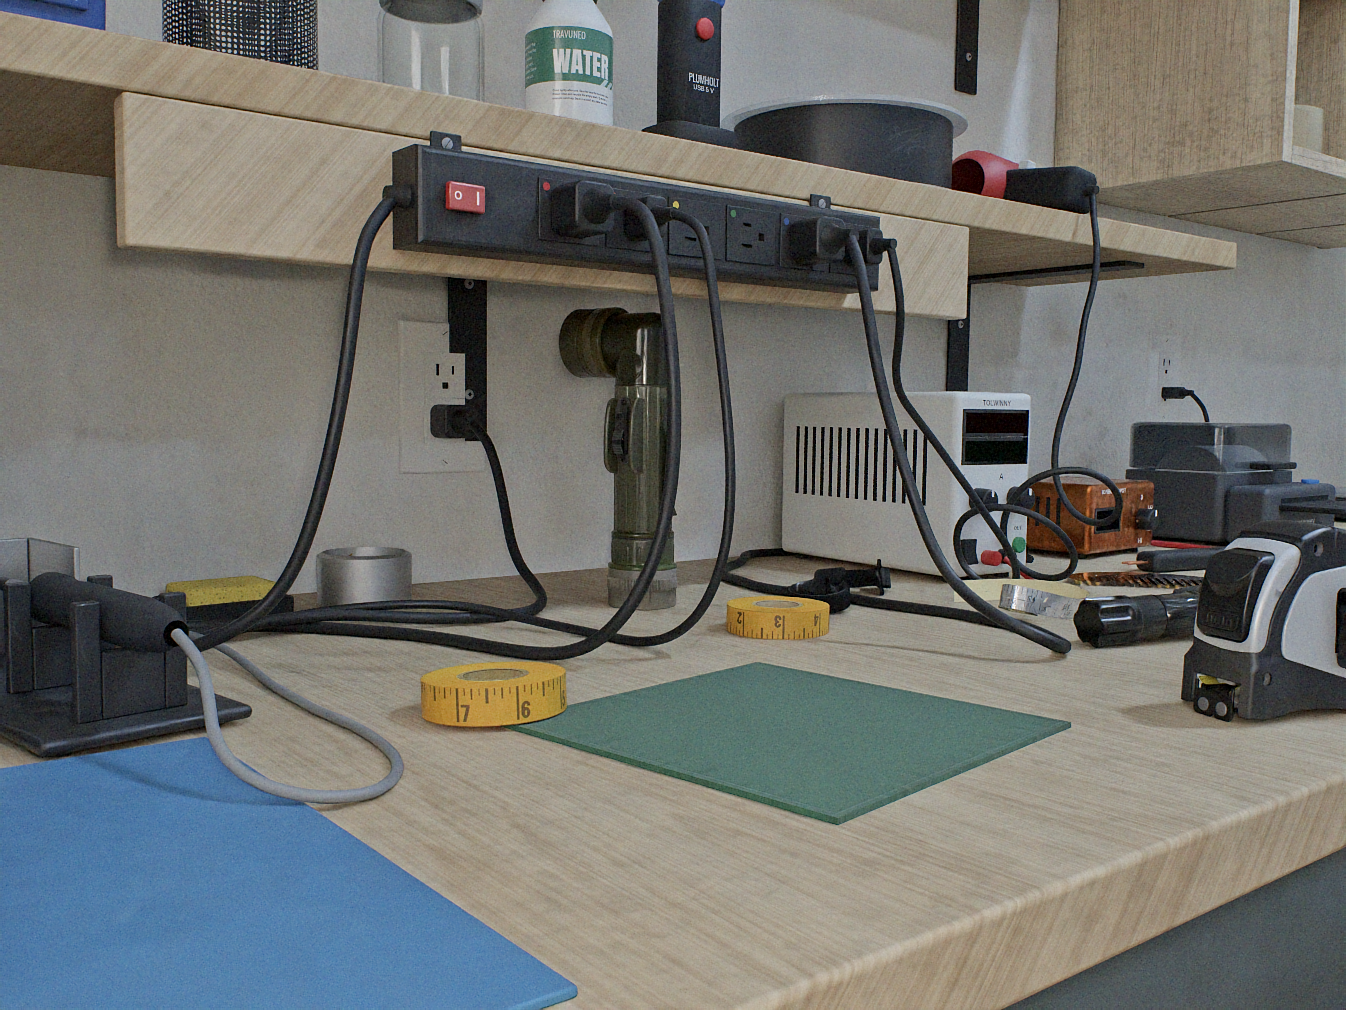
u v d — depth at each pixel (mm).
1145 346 1504
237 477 827
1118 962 406
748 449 1112
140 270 781
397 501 901
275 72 589
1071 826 391
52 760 439
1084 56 1327
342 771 440
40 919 304
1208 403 1606
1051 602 766
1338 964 513
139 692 482
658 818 394
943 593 894
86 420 767
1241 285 1638
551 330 974
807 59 1125
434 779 432
